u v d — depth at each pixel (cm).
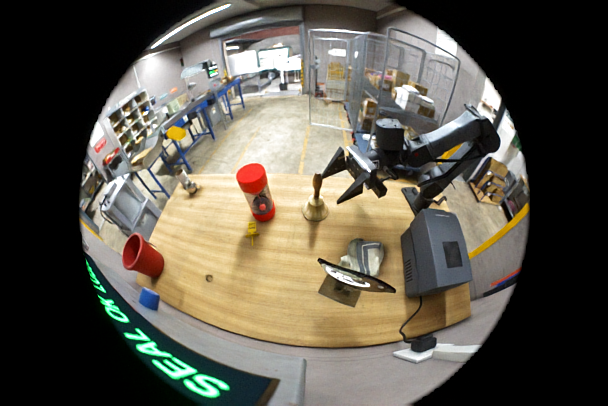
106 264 25.0
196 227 48.8
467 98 71.8
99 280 5.6
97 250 30.7
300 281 39.3
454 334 17.3
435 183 37.9
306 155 216.9
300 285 38.6
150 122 236.7
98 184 217.6
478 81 49.3
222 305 34.7
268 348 24.8
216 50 271.4
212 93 217.9
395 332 29.1
